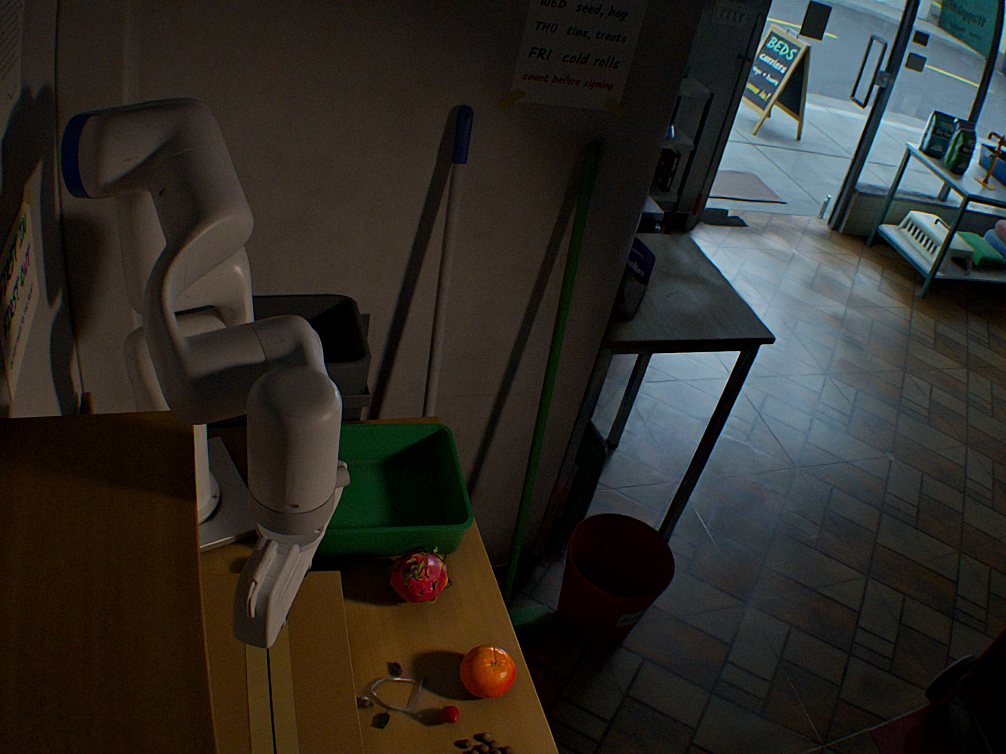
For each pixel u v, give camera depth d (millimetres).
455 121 1380
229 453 1311
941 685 2080
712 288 2149
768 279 4007
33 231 895
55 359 1052
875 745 2041
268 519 685
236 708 853
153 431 719
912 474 3022
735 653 2237
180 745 504
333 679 908
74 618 557
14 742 465
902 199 4627
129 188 739
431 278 1582
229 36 1168
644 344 1903
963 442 3267
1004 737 1991
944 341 3939
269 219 1400
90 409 1211
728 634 2286
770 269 4098
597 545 2254
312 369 663
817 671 2225
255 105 1258
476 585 1206
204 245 709
